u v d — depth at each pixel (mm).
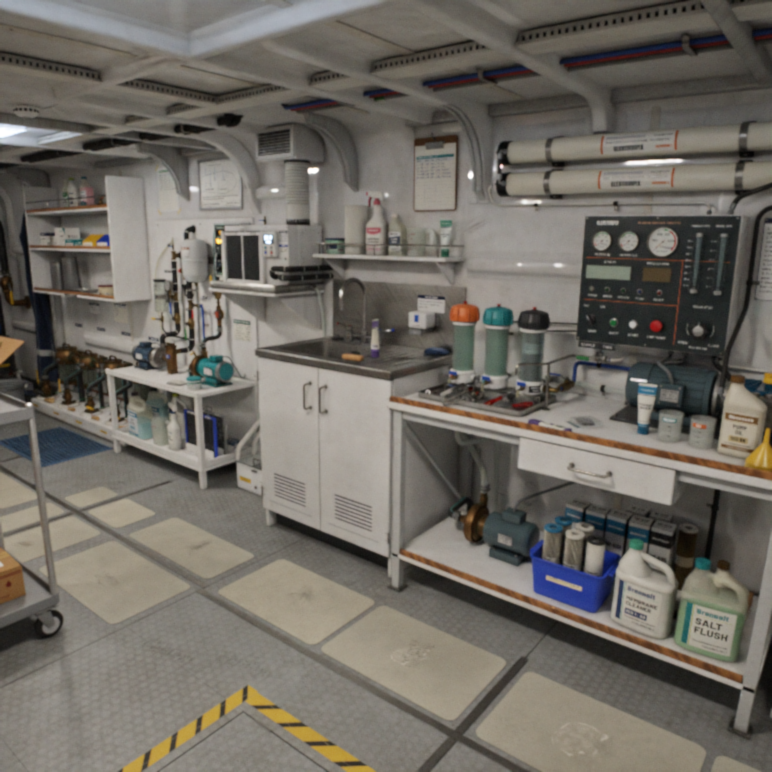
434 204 2779
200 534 3007
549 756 1712
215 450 3639
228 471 3836
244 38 1586
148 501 3379
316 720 1843
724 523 2260
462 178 2681
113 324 4736
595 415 2215
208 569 2688
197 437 3497
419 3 1322
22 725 1788
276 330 3591
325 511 2799
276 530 3066
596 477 1919
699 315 2057
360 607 2425
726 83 1965
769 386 1930
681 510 2350
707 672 1819
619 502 2496
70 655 2107
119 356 4763
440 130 2705
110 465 3906
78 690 1941
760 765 1670
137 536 2974
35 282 4905
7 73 2035
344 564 2752
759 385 1971
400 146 2828
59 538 2937
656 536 2191
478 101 2423
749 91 1968
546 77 1902
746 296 2057
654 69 1944
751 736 1775
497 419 2096
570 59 1811
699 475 1746
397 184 2896
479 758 1708
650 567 2024
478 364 2797
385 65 1898
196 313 4021
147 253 4264
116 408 4081
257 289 3100
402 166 2861
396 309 3010
